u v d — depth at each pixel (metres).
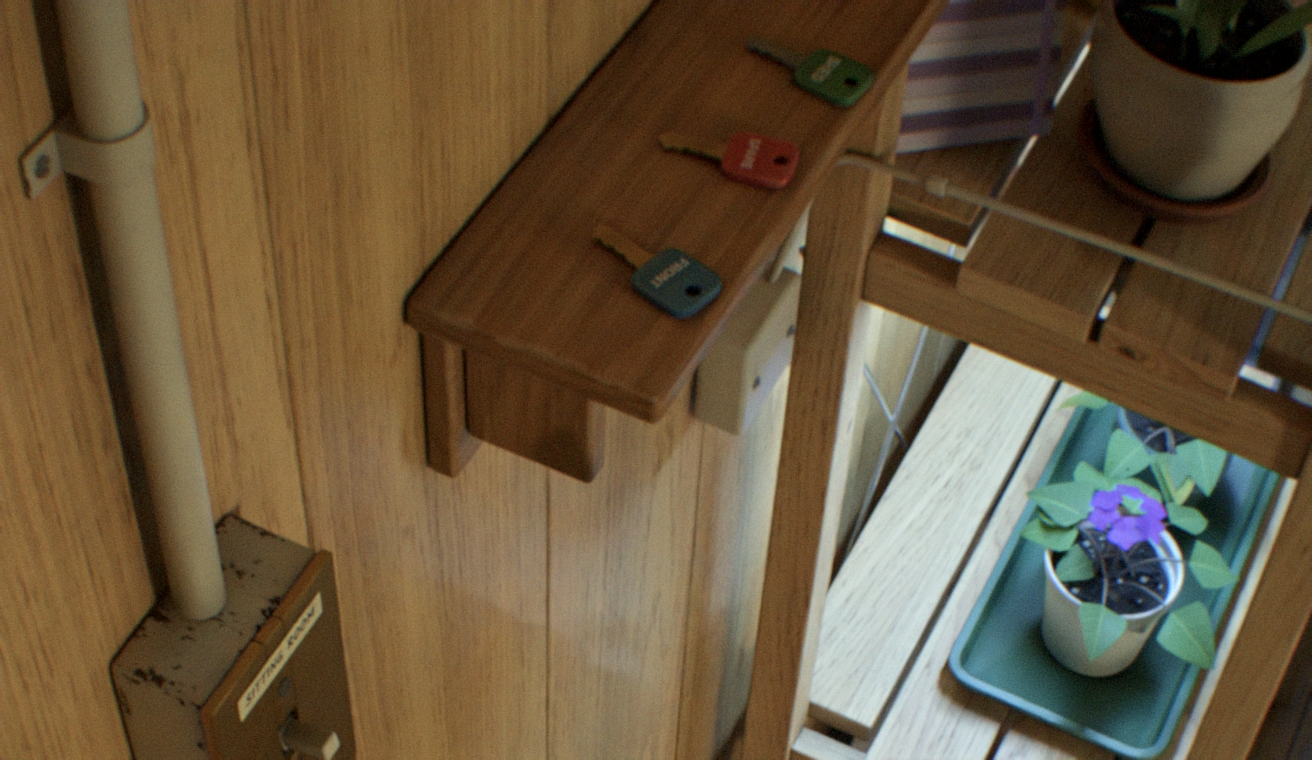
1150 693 1.584
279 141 0.666
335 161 0.706
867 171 1.126
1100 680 1.589
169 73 0.590
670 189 0.835
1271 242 1.167
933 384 1.872
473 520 0.970
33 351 0.589
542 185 0.835
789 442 1.322
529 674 1.140
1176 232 1.168
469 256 0.813
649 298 0.798
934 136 1.188
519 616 1.086
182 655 0.709
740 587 1.504
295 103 0.664
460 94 0.771
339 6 0.661
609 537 1.172
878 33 0.892
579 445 0.846
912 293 1.186
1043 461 1.706
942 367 1.878
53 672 0.676
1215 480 1.576
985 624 1.608
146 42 0.572
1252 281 1.149
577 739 1.279
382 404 0.826
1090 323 1.133
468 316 0.796
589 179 0.837
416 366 0.841
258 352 0.714
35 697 0.671
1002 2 1.112
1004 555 1.622
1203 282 1.060
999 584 1.615
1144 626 1.532
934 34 1.125
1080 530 1.572
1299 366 1.122
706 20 0.894
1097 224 1.169
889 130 1.115
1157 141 1.115
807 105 0.864
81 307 0.602
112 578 0.687
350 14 0.670
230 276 0.674
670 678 1.426
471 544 0.980
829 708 1.576
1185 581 1.640
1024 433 1.721
